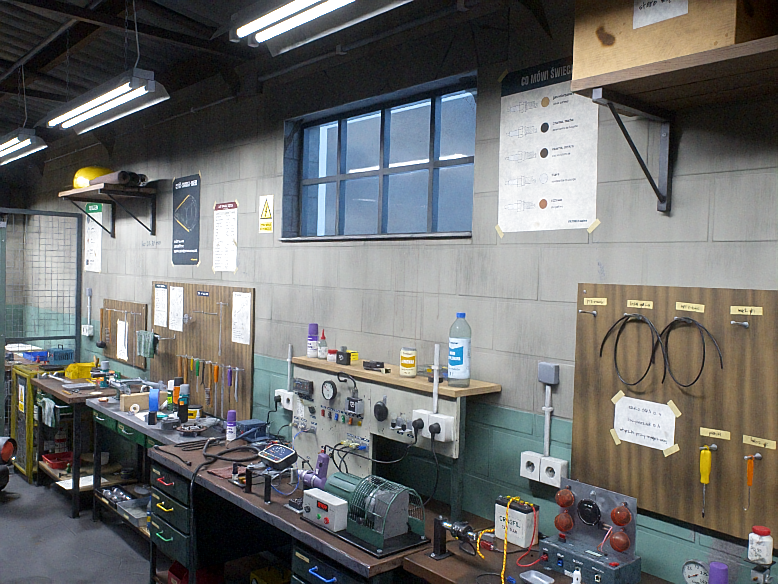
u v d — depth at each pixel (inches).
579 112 93.44
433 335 114.65
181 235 187.21
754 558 72.20
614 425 88.88
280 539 140.49
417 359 117.57
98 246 236.35
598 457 90.69
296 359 127.06
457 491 98.33
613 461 89.06
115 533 183.17
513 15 102.13
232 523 133.19
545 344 97.81
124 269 218.71
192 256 182.14
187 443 144.79
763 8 65.66
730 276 78.75
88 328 239.22
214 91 172.98
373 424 111.18
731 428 78.00
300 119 147.42
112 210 223.78
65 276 264.45
